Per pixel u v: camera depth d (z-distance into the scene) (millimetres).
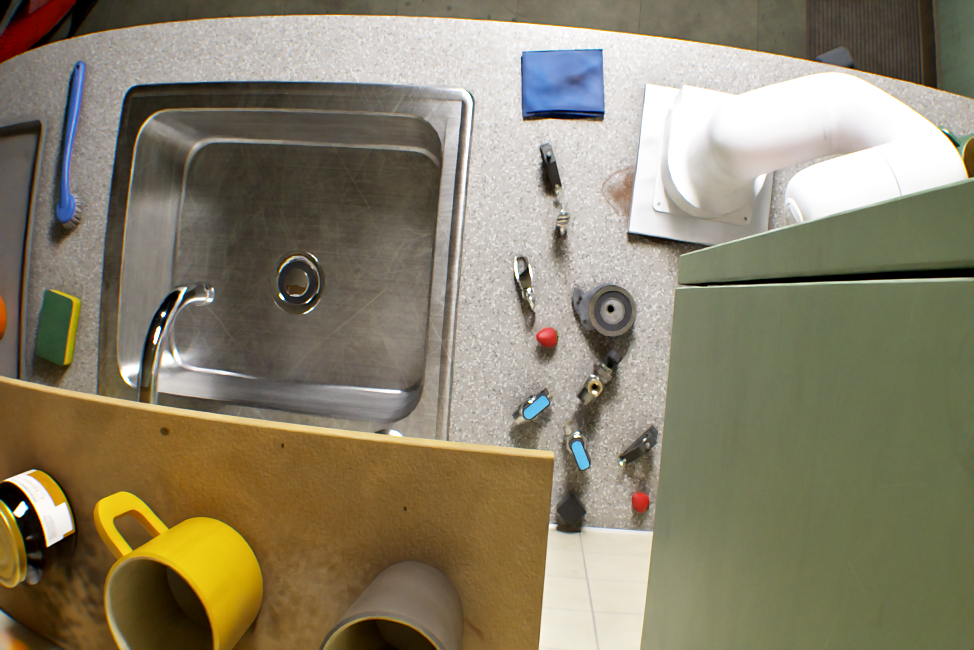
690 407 458
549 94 1075
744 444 333
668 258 1096
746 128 794
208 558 447
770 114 793
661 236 1079
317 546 509
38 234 1081
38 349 1055
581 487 1105
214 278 1257
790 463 269
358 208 1256
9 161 1070
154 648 443
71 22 1954
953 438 156
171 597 498
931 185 620
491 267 1093
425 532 510
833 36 1987
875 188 620
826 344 243
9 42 1681
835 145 812
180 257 1255
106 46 1072
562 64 1073
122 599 433
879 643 178
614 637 743
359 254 1259
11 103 1070
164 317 763
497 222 1091
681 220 1078
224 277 1257
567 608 809
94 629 510
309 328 1262
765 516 292
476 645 513
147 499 507
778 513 276
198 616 504
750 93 814
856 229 226
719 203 1003
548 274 1094
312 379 1265
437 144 1151
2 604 508
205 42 1075
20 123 1046
